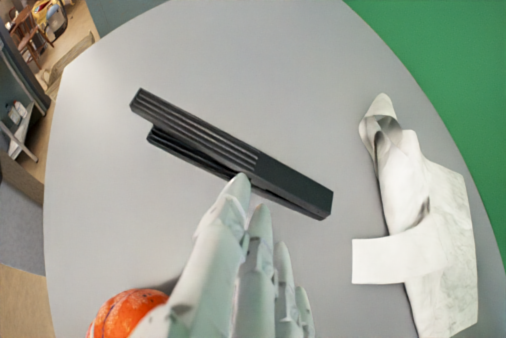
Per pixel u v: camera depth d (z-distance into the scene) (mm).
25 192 391
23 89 686
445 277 196
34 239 438
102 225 184
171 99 267
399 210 206
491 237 232
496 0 118
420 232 195
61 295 134
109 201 198
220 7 383
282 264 88
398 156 206
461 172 286
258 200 224
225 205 59
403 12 331
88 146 221
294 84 302
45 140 932
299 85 302
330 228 219
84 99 255
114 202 198
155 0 1211
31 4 1939
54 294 130
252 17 373
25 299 452
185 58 305
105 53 307
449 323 159
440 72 303
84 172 205
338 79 321
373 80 338
